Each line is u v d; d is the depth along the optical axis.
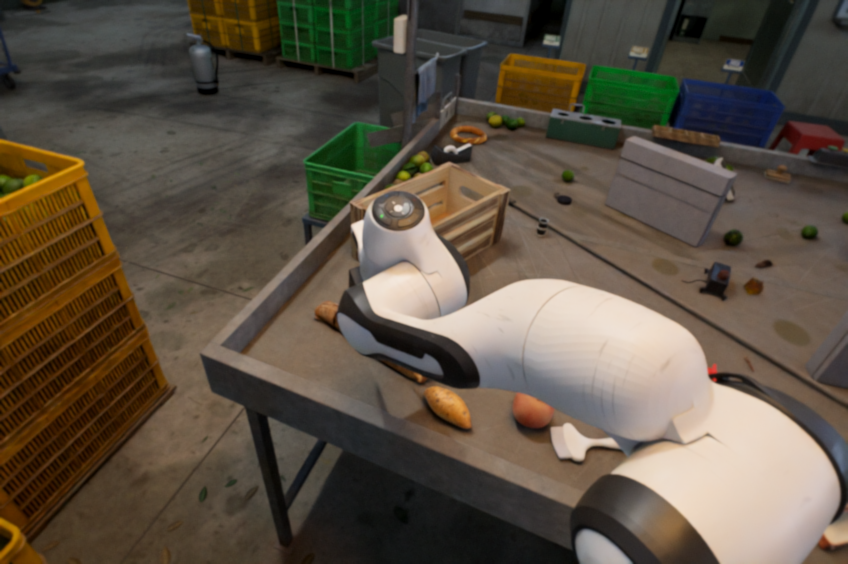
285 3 4.844
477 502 0.865
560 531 0.812
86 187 1.285
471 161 1.952
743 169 2.049
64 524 1.425
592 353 0.349
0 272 1.124
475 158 1.977
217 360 0.958
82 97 4.231
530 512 0.817
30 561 1.155
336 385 1.012
